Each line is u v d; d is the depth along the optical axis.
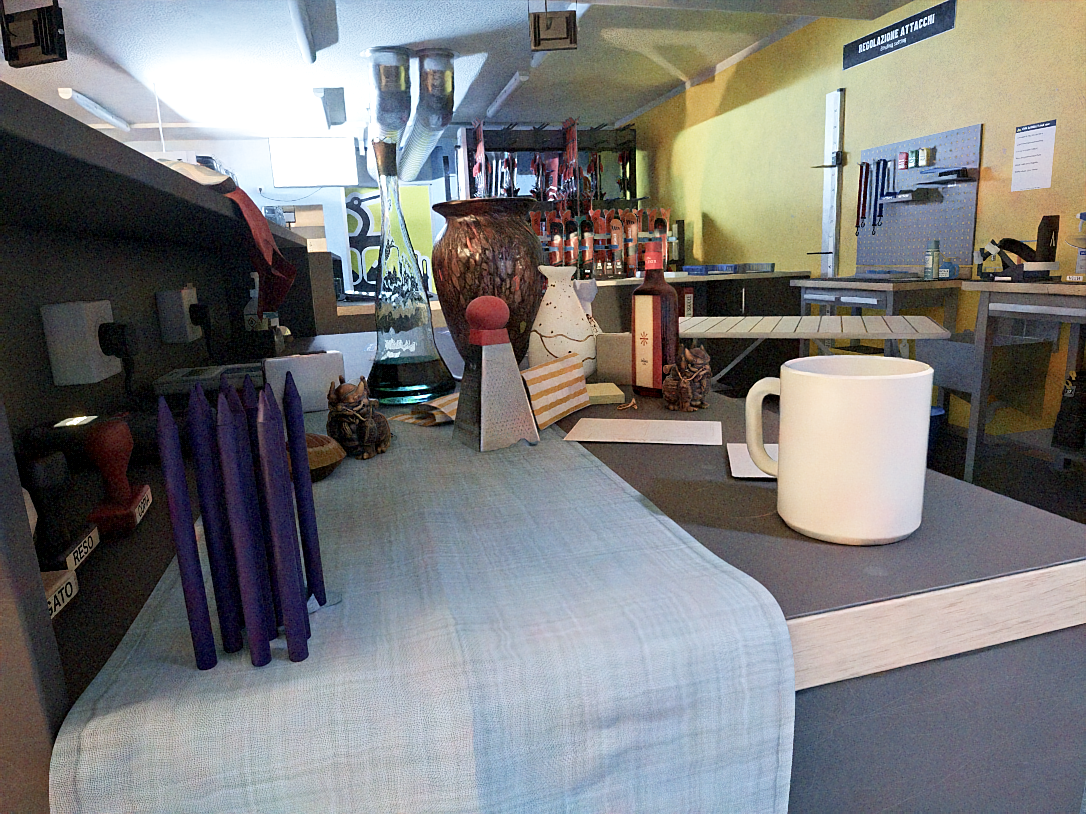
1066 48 2.978
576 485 0.507
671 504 0.464
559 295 0.876
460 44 5.033
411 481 0.523
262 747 0.254
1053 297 2.549
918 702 0.352
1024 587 0.349
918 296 3.601
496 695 0.276
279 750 0.255
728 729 0.304
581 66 5.764
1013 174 3.299
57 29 2.950
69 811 0.236
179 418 0.632
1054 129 3.074
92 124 6.924
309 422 0.755
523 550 0.398
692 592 0.329
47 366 0.705
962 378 3.224
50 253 0.735
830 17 4.014
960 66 3.524
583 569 0.370
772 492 0.478
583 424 0.687
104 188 0.431
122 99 6.038
